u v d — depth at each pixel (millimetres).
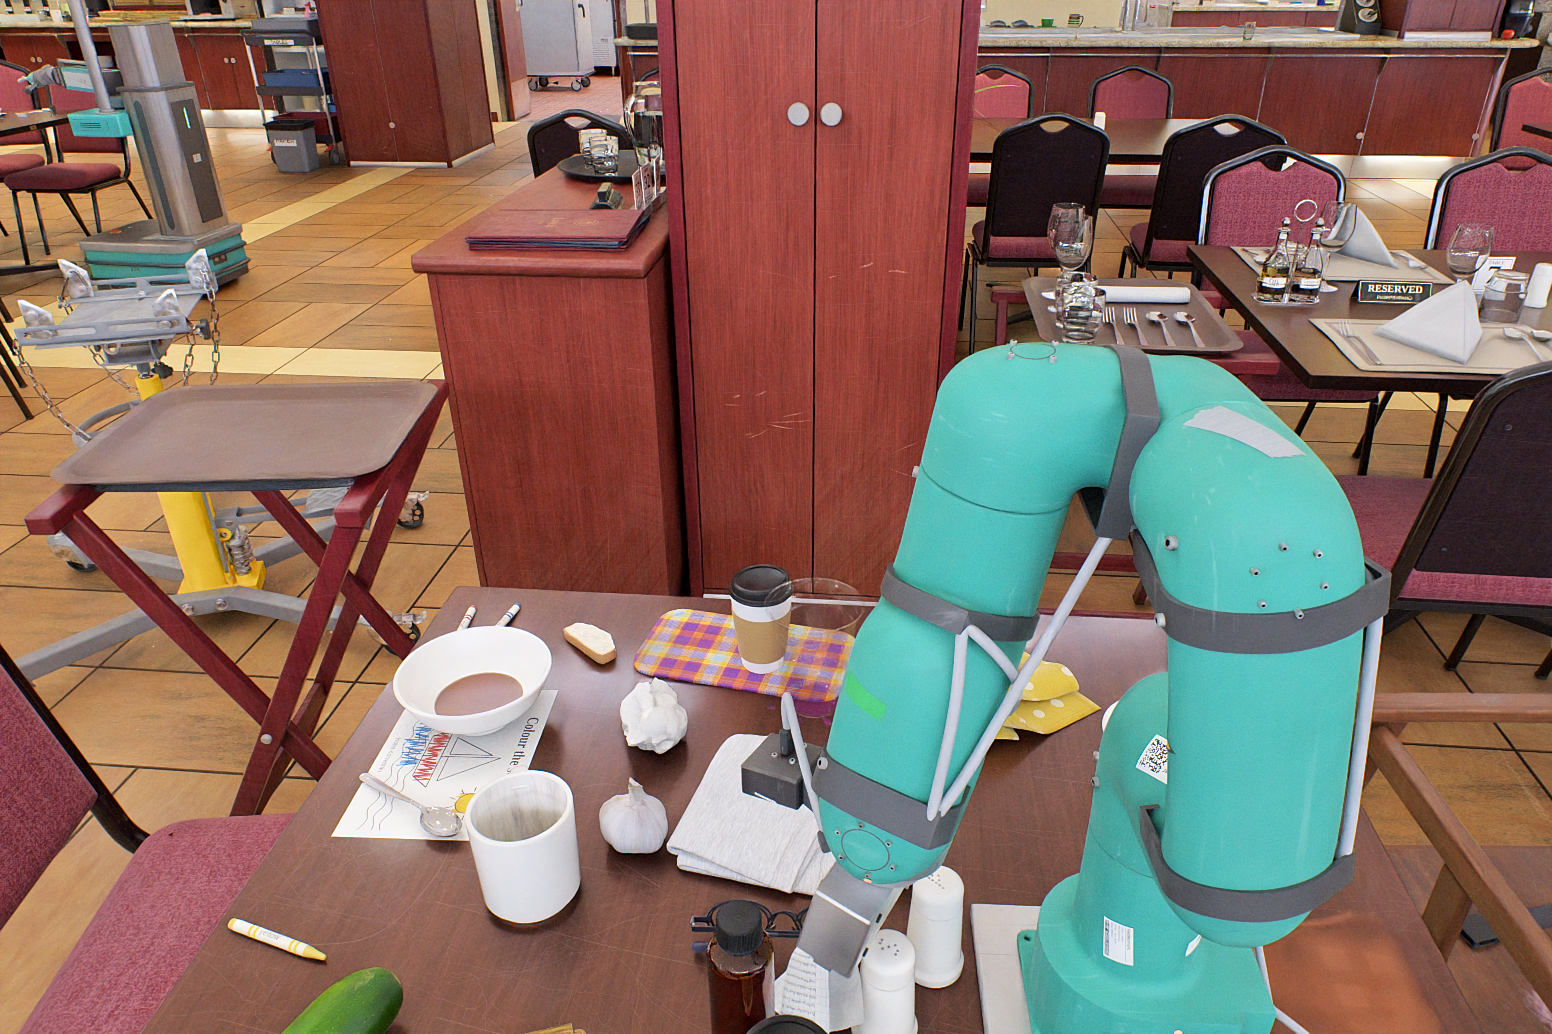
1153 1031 654
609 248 2090
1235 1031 650
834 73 1981
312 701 2005
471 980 781
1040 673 1077
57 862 1870
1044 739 1017
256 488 1476
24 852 1152
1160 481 455
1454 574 1832
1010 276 5191
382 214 6497
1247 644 425
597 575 2397
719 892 853
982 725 523
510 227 2141
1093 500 537
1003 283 5083
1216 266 2525
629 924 826
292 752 1621
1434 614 2542
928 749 519
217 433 1594
